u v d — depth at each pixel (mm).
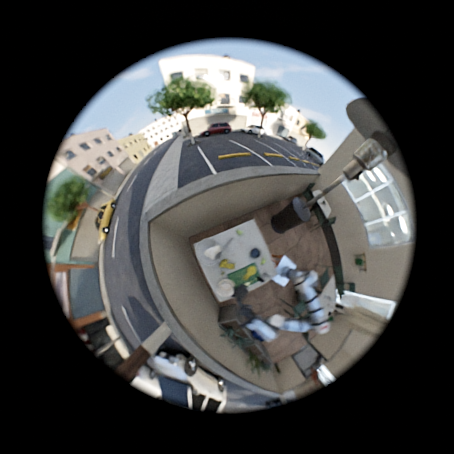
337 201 785
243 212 1529
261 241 753
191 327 294
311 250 1347
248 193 963
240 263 691
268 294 1111
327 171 742
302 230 1535
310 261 1254
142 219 532
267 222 1608
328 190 362
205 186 613
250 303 1063
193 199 666
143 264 388
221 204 962
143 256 412
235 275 651
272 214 1669
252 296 1123
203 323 442
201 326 383
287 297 1020
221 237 770
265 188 983
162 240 701
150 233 536
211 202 839
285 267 695
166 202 578
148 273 368
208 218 1154
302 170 837
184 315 359
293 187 1282
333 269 984
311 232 1507
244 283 621
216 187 642
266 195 1210
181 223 925
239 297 474
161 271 485
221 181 628
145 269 376
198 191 597
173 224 847
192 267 1120
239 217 1644
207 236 1526
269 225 1587
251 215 1658
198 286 946
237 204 1131
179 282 637
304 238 1465
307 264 1240
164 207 561
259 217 1644
